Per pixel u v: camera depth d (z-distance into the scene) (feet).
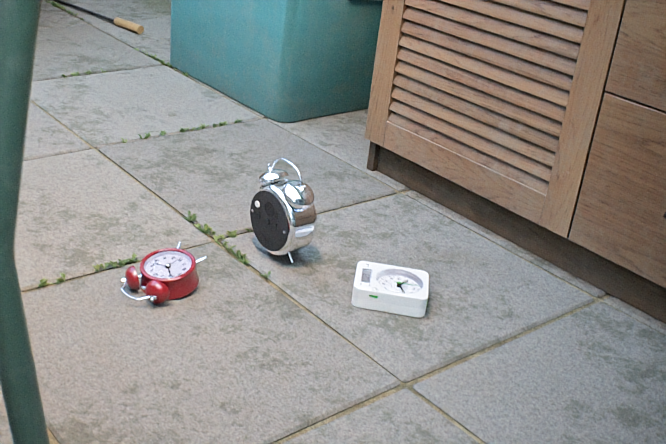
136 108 6.731
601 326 4.362
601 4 4.296
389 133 5.661
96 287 4.319
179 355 3.857
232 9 6.868
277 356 3.911
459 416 3.624
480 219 5.304
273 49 6.538
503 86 4.906
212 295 4.340
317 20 6.465
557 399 3.781
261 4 6.553
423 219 5.336
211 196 5.384
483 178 5.095
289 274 4.589
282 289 4.470
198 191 5.435
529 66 4.735
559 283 4.738
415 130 5.486
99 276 4.417
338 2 6.521
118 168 5.659
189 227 4.986
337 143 6.392
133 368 3.743
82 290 4.283
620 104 4.308
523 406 3.718
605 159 4.428
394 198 5.585
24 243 4.657
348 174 5.878
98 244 4.716
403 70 5.477
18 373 1.661
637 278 4.513
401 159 5.762
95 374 3.683
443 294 4.530
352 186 5.702
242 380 3.729
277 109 6.659
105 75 7.416
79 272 4.434
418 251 4.946
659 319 4.450
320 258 4.776
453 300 4.483
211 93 7.206
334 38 6.637
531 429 3.580
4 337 1.619
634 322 4.421
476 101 5.050
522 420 3.630
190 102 6.959
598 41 4.345
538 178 4.825
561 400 3.776
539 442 3.508
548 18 4.599
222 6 6.972
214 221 5.078
